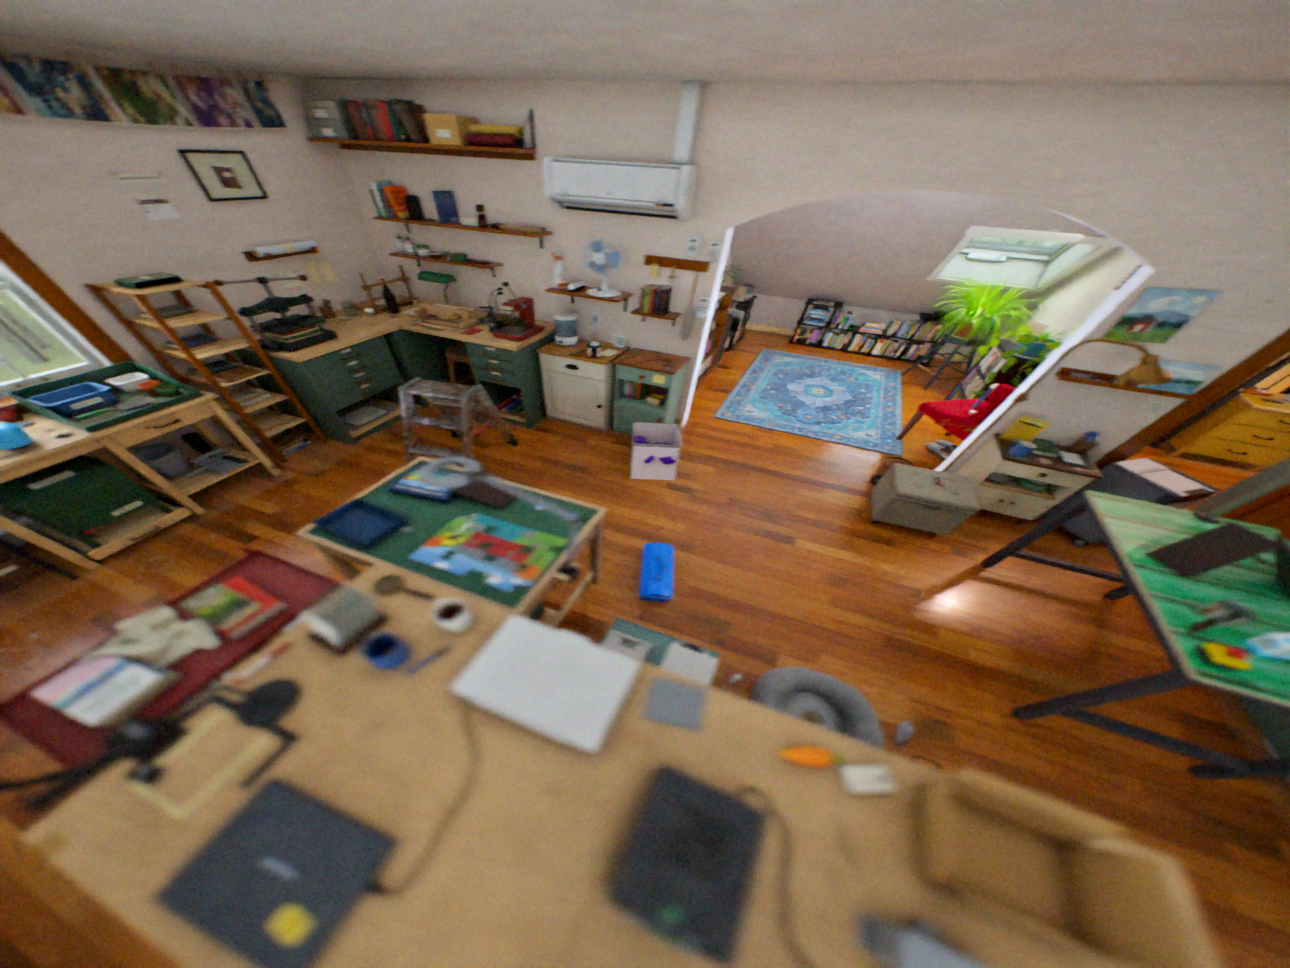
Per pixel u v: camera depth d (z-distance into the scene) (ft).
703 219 7.863
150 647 3.765
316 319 8.964
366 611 3.663
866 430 12.159
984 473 8.572
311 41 5.027
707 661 5.461
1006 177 6.090
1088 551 8.655
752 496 9.623
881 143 6.285
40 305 6.854
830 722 5.694
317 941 2.308
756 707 3.445
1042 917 2.532
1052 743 5.720
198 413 7.715
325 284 10.354
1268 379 13.928
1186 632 4.517
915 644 6.818
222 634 4.032
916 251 12.121
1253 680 4.112
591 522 5.598
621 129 7.287
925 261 12.511
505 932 2.406
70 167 6.455
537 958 2.334
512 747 3.146
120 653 3.649
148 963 3.904
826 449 11.312
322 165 9.287
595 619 6.946
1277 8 2.671
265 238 8.933
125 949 3.965
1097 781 5.384
